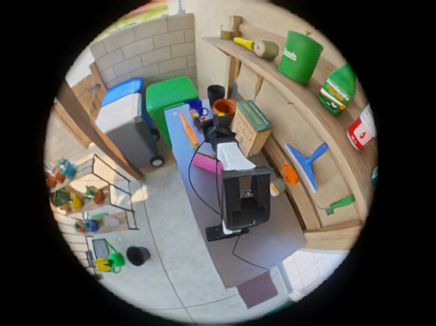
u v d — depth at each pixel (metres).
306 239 0.500
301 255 1.078
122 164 1.139
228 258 0.493
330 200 0.398
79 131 1.482
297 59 0.222
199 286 0.973
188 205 1.453
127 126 0.967
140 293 0.830
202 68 1.440
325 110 0.221
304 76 0.251
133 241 1.196
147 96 1.078
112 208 1.373
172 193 1.518
